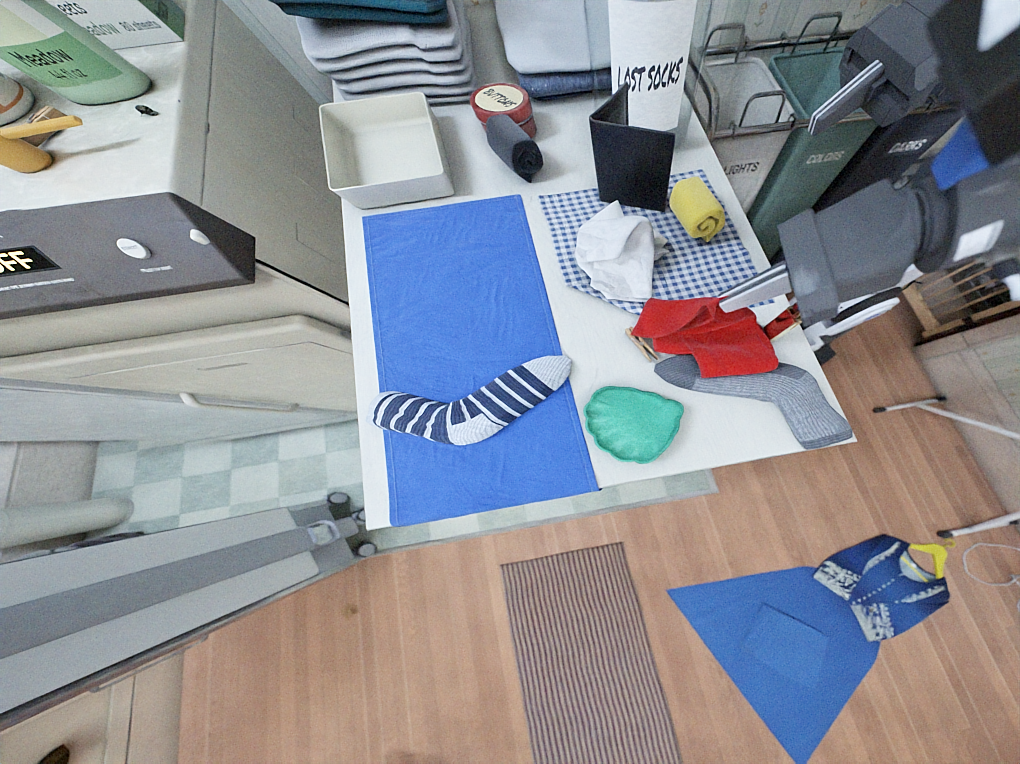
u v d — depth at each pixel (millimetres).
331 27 348
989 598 1036
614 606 1020
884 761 923
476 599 1031
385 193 356
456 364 322
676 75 311
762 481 1133
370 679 972
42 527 924
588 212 374
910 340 1283
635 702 953
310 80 534
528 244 362
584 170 392
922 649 998
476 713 950
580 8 414
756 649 982
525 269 352
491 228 367
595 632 1002
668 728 934
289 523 826
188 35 342
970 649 998
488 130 351
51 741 756
